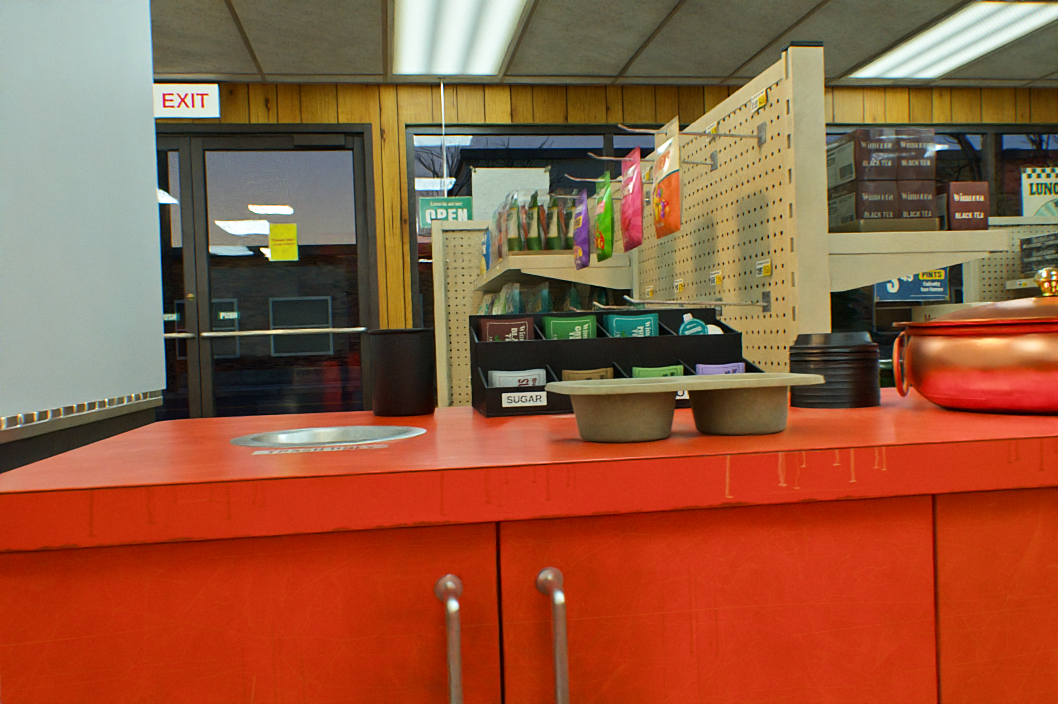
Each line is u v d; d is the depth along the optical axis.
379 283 4.928
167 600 0.639
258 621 0.648
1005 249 1.427
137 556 0.636
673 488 0.668
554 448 0.733
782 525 0.703
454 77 4.854
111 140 1.312
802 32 4.317
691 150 1.839
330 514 0.633
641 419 0.747
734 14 4.043
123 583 0.635
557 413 1.065
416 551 0.663
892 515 0.716
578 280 2.264
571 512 0.658
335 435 0.968
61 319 1.101
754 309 1.554
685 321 1.204
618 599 0.685
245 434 0.946
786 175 1.382
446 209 4.861
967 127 5.453
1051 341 0.825
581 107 5.071
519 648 0.675
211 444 0.857
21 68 1.013
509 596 0.673
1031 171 5.544
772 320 1.484
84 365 1.172
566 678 0.640
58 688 0.630
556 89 5.049
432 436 0.860
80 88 1.195
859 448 0.689
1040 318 0.815
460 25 4.038
